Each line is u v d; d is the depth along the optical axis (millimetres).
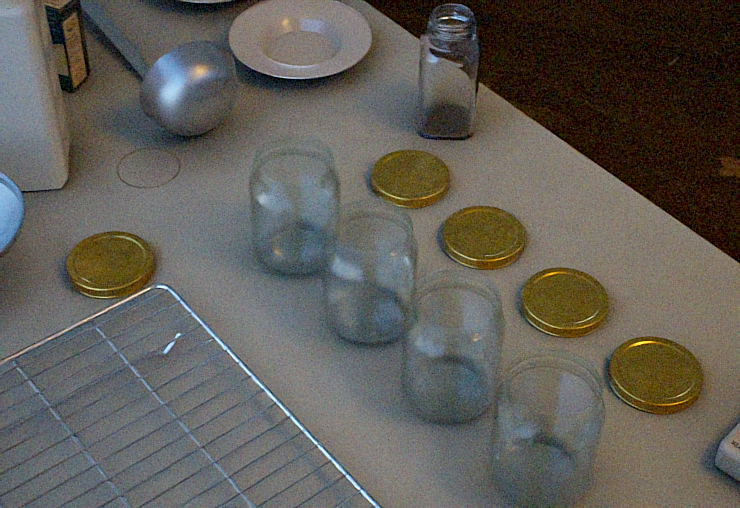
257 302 999
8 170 1068
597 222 1075
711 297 1013
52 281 1011
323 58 1232
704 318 996
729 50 2763
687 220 2361
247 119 1168
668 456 898
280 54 1236
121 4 1301
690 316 998
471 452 897
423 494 870
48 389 931
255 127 1160
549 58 2731
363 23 1252
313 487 872
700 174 2458
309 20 1265
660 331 985
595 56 2739
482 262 1025
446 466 887
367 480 877
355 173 1116
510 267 1034
